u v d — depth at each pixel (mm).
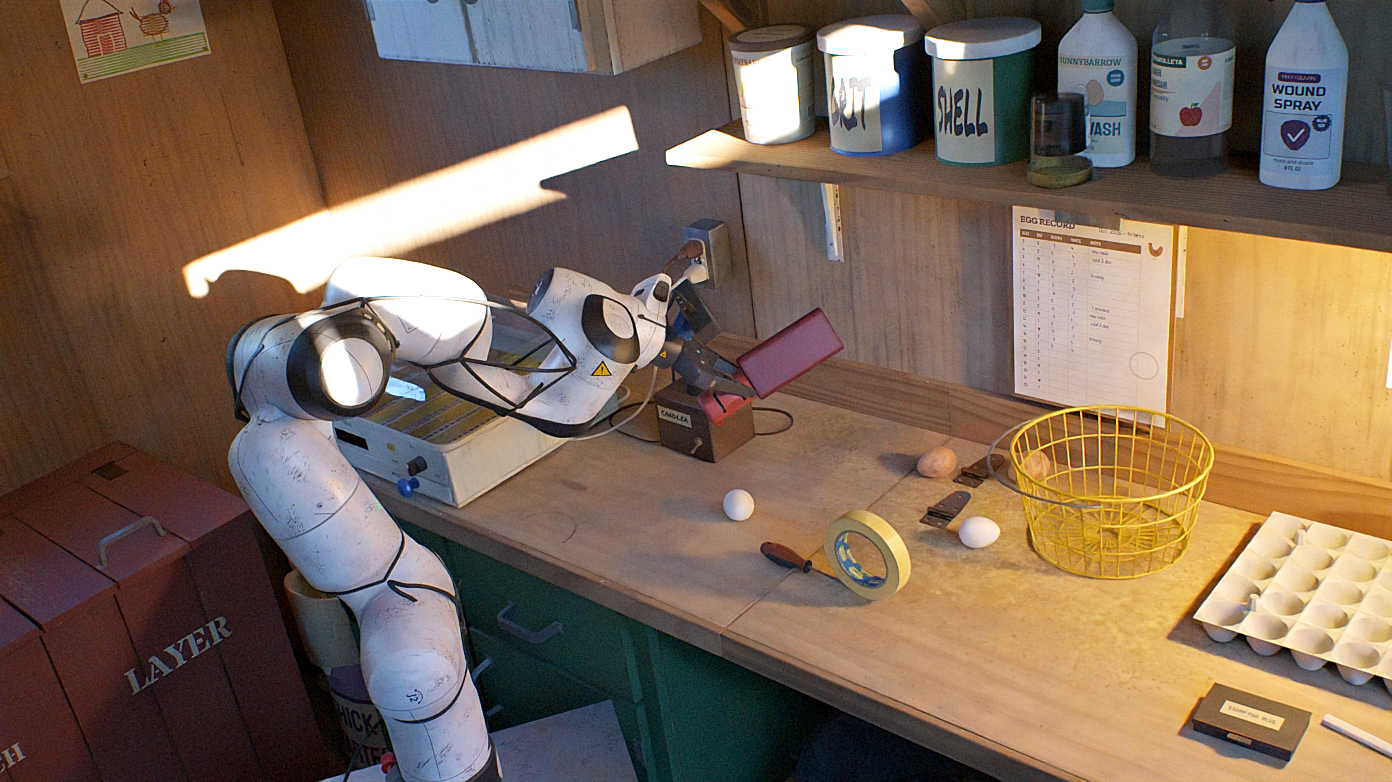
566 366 1615
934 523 1779
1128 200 1436
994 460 1904
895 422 2050
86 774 2228
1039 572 1656
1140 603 1575
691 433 2016
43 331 2520
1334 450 1613
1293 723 1341
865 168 1664
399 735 1496
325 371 1288
